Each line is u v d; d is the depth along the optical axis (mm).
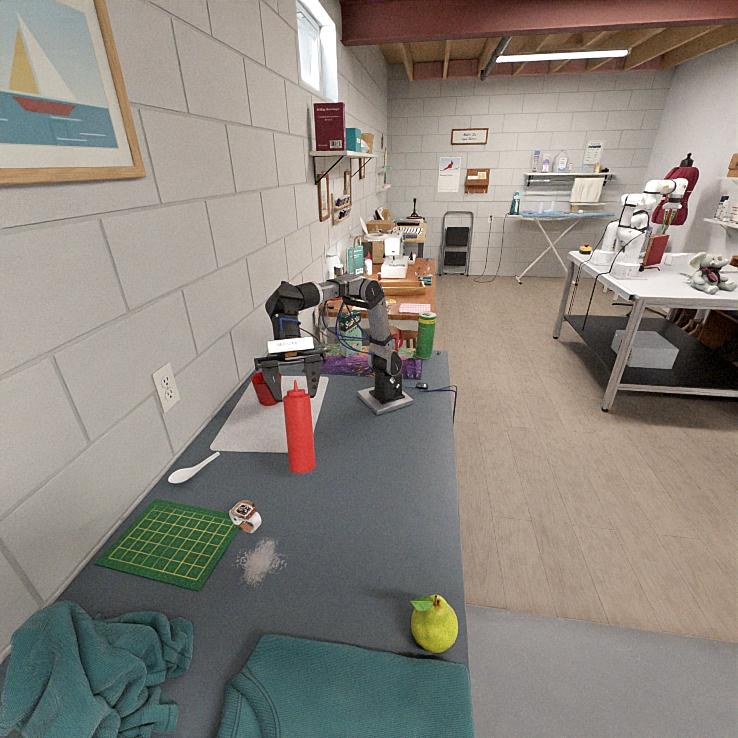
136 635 591
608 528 1782
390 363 1176
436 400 1290
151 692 567
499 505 1913
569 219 5278
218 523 856
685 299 2191
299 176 1888
